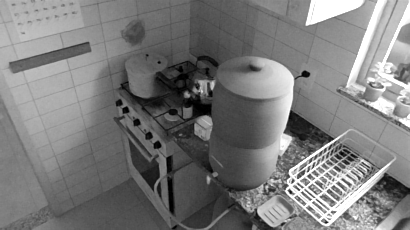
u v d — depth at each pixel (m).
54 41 1.477
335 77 1.320
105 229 2.013
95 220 2.059
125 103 1.749
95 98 1.780
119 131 2.021
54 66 1.539
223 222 1.691
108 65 1.721
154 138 1.583
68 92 1.657
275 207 1.141
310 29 1.331
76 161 1.931
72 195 2.058
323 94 1.401
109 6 1.553
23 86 1.497
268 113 0.946
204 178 1.888
